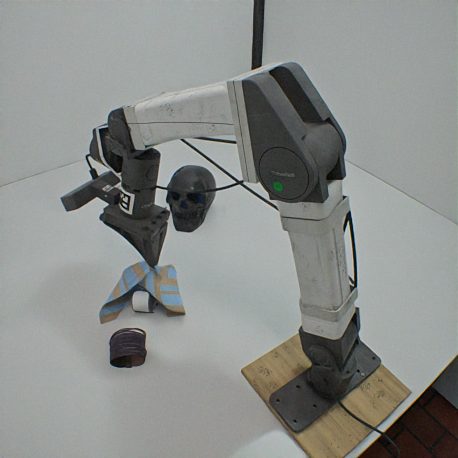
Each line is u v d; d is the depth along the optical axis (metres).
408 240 0.834
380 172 1.048
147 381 0.559
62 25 0.894
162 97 0.419
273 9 1.153
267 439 0.487
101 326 0.643
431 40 0.764
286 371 0.562
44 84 0.953
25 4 0.813
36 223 0.884
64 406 0.519
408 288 0.713
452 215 0.889
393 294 0.702
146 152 0.515
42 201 0.963
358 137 1.071
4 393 0.528
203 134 0.397
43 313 0.661
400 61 0.855
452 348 0.596
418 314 0.660
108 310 0.653
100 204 0.949
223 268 0.763
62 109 1.024
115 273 0.750
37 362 0.577
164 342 0.619
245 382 0.560
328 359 0.446
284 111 0.310
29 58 0.891
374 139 1.023
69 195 0.534
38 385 0.544
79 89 1.021
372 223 0.886
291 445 0.479
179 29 1.093
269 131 0.317
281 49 1.201
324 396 0.511
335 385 0.491
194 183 0.812
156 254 0.601
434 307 0.672
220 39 1.194
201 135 0.401
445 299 0.687
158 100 0.414
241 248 0.813
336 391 0.503
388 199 0.972
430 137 0.866
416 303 0.681
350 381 0.525
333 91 1.084
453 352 0.589
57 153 1.089
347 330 0.459
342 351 0.434
